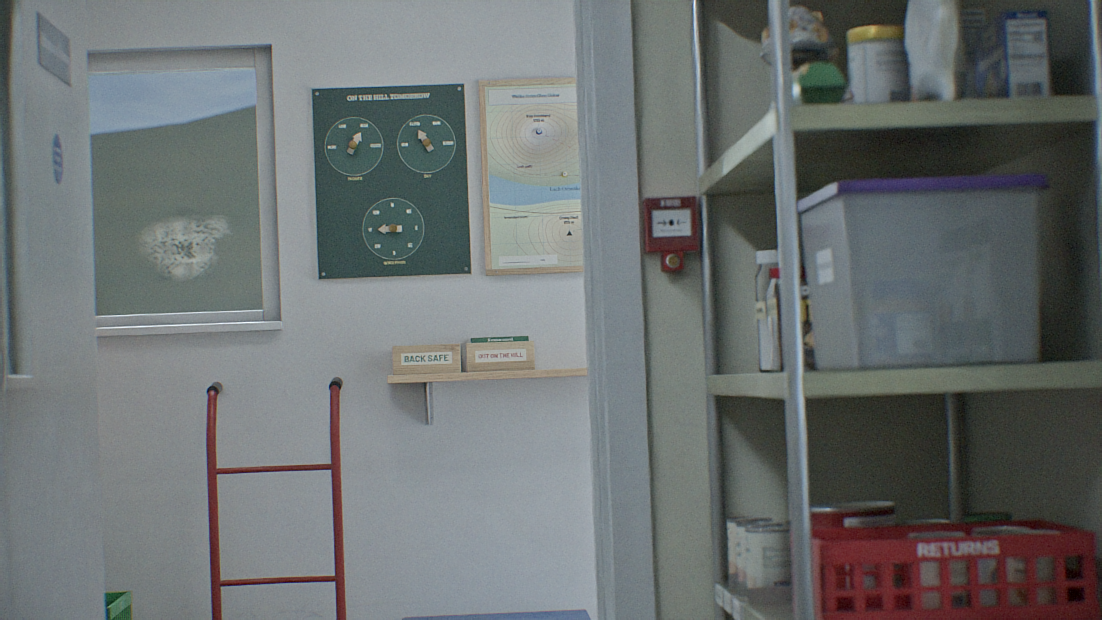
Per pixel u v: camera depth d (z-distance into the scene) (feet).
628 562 12.125
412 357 18.178
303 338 18.433
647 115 12.268
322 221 18.433
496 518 18.439
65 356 11.143
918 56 9.344
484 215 18.472
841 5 12.330
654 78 12.277
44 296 10.653
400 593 18.388
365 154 18.466
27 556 10.020
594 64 12.215
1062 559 9.168
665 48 12.285
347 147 18.463
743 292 12.253
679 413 12.217
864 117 9.048
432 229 18.465
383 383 18.444
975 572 9.153
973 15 10.141
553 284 18.526
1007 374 9.033
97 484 11.939
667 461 12.205
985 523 9.986
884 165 10.764
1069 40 9.829
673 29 12.291
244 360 18.409
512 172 18.506
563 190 18.516
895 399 12.263
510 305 18.506
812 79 9.276
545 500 18.460
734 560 11.751
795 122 9.037
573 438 18.486
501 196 18.495
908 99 9.730
